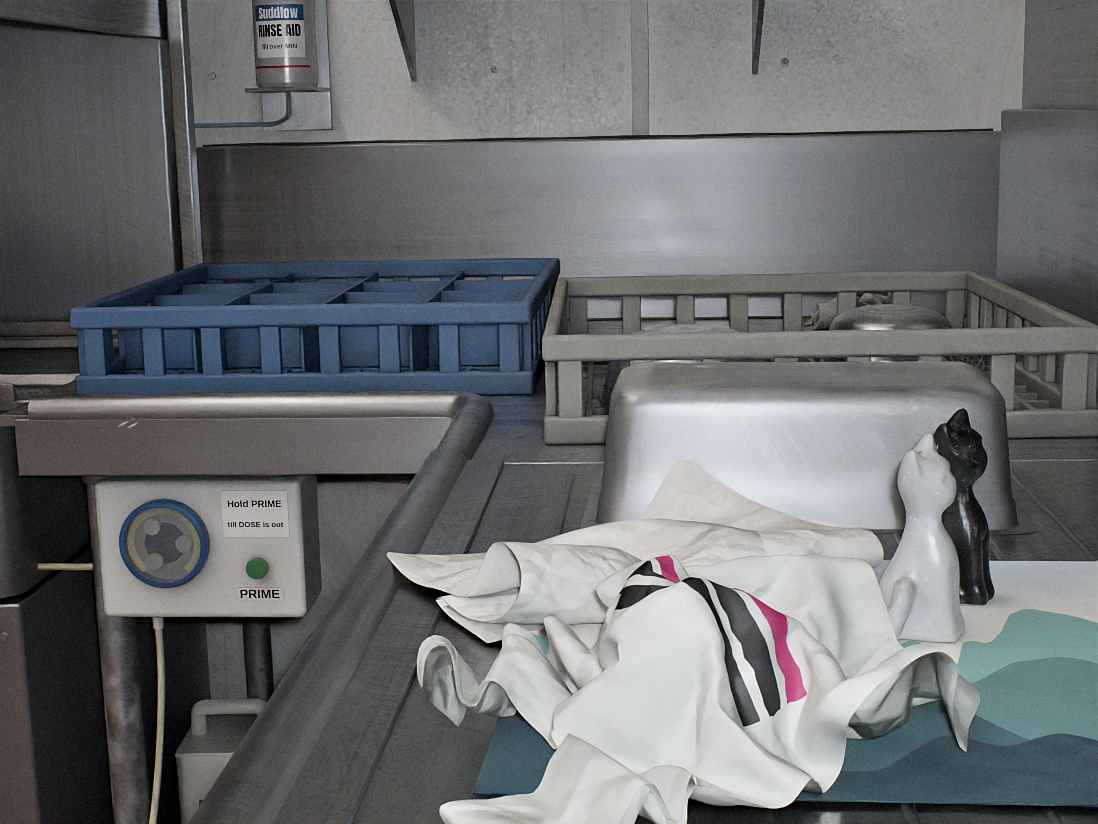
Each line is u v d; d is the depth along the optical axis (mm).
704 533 985
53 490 1777
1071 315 1470
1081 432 1407
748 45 2196
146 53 2176
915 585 872
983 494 1114
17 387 2191
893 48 2184
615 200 2220
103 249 2233
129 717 1723
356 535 2372
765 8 2185
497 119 2239
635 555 997
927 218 2196
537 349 1760
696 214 2216
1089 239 1722
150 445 1602
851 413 1118
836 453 1122
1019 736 746
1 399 1705
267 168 2244
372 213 2246
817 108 2206
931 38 2178
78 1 1814
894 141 2179
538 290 1775
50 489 1768
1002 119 2152
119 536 1643
